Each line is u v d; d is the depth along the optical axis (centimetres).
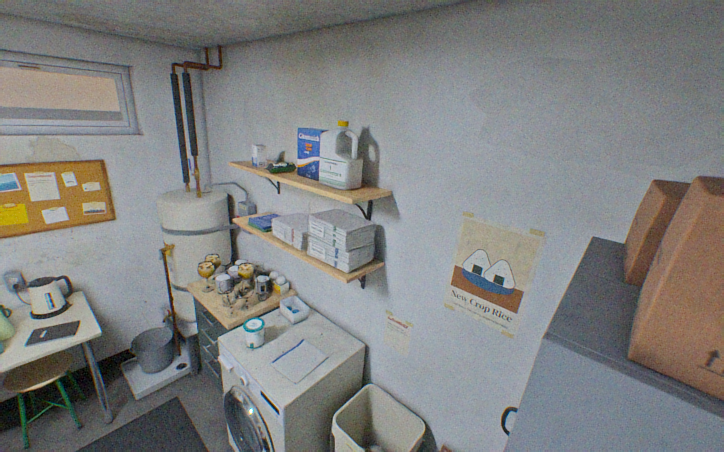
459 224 121.6
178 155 242.0
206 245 224.7
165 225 216.6
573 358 36.4
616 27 80.8
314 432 155.7
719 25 69.7
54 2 135.4
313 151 145.2
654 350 33.4
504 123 103.3
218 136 240.7
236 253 263.3
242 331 173.8
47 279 189.7
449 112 115.0
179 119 216.8
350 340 172.6
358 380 175.5
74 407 214.1
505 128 103.4
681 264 30.5
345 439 145.0
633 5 77.9
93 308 228.1
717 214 28.3
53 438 194.0
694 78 73.7
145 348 250.0
